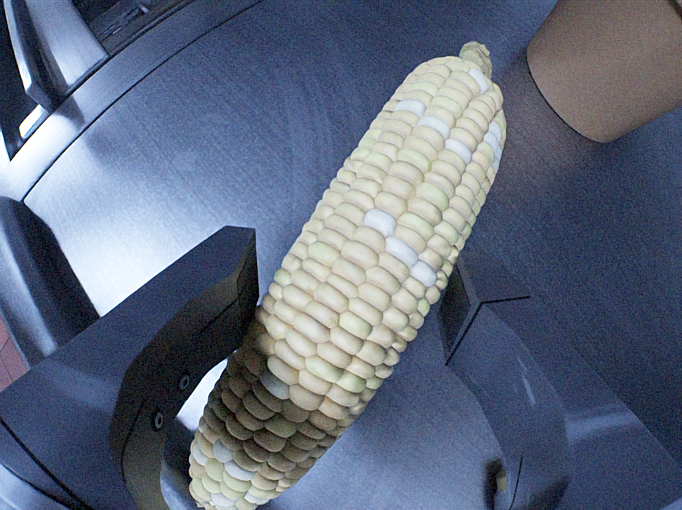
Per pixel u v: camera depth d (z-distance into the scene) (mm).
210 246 82
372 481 114
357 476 114
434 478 116
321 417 78
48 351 89
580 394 52
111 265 118
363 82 141
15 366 827
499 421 70
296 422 79
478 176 93
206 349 76
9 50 181
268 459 77
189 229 124
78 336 52
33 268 98
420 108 92
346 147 135
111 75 131
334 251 85
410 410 120
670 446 127
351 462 115
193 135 130
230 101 134
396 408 120
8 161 118
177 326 64
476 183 91
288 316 83
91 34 136
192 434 110
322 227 92
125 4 279
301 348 78
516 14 164
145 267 119
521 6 167
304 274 85
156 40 137
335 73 141
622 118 122
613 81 107
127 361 51
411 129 92
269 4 146
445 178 86
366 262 81
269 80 137
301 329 79
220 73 136
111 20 282
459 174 88
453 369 87
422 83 96
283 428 76
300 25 145
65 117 126
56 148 123
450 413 121
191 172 127
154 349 57
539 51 141
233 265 77
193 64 136
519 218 138
